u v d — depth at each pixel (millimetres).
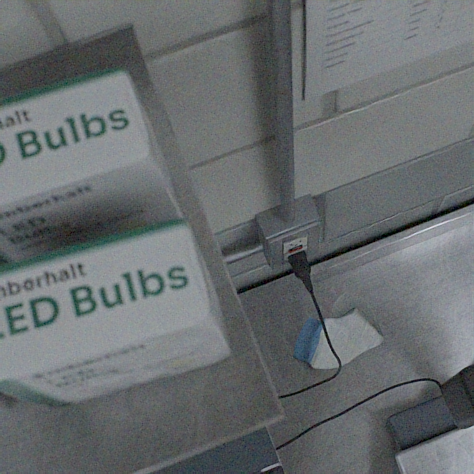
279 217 942
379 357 1230
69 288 397
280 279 1195
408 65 733
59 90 421
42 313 394
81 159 412
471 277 1260
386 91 766
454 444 1127
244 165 802
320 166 883
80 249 402
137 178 431
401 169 995
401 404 1215
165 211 486
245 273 1163
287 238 948
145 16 519
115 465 493
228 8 546
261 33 592
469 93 853
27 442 496
